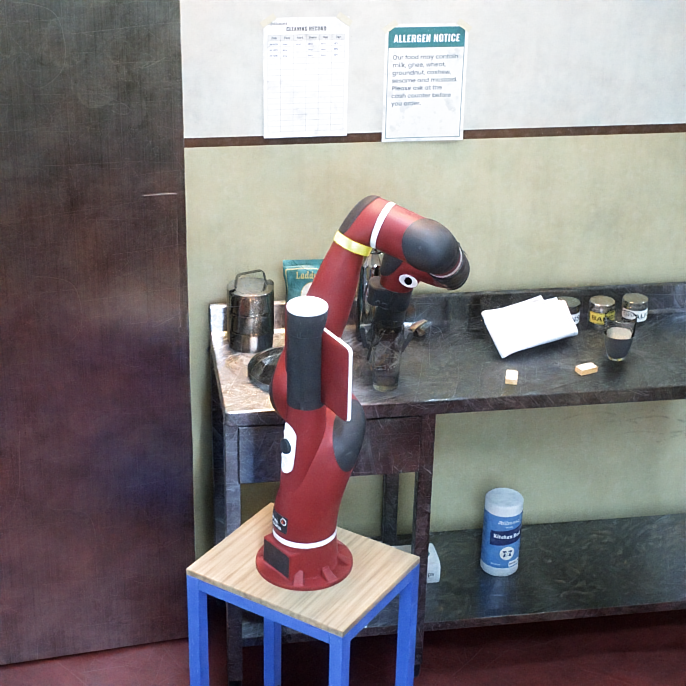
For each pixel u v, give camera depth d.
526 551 4.154
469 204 3.818
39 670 3.915
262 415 3.470
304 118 3.635
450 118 3.699
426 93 3.661
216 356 3.714
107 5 3.245
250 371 3.602
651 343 3.842
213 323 3.812
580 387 3.609
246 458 3.517
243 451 3.507
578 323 3.943
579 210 3.879
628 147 3.823
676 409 4.207
